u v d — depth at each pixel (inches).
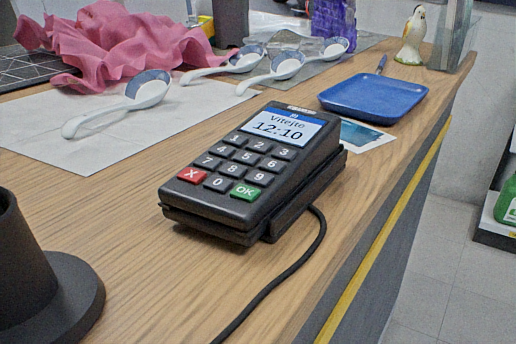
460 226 79.29
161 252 10.63
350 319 22.85
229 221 10.14
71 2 67.17
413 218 38.71
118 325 8.66
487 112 74.32
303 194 12.07
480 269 69.26
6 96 17.87
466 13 30.24
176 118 17.56
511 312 61.69
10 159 13.66
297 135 12.71
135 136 15.81
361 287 22.72
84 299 8.49
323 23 30.64
